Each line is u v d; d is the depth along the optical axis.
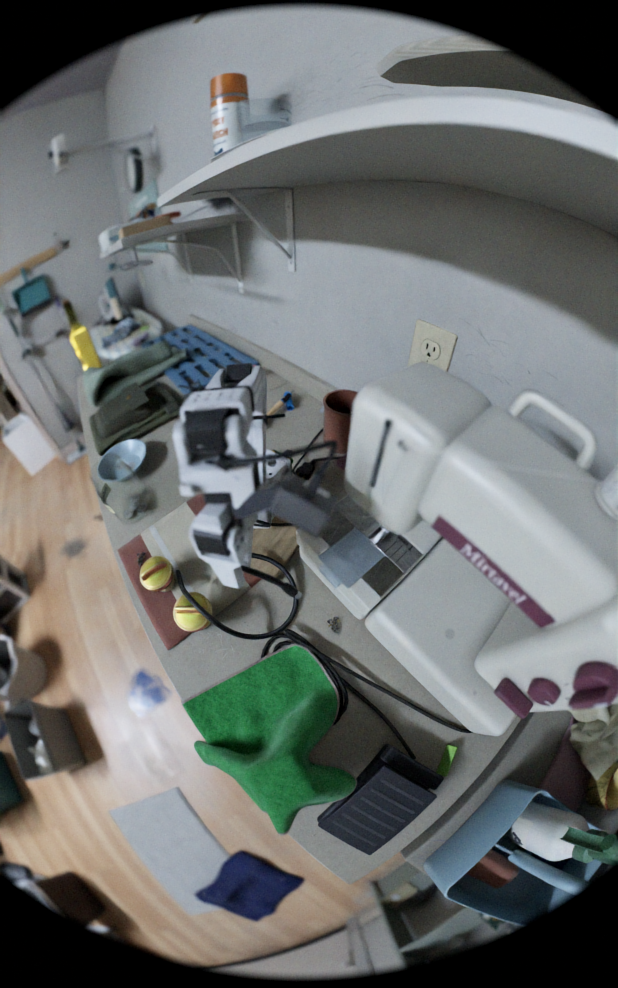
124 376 0.743
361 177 0.235
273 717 0.274
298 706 0.275
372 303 0.402
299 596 0.307
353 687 0.301
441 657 0.247
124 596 1.258
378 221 0.293
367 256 0.349
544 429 0.287
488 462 0.150
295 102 0.187
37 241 0.843
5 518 1.553
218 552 0.227
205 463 0.212
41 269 0.993
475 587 0.291
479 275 0.247
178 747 0.836
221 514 0.222
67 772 0.638
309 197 0.336
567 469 0.148
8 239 0.682
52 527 1.511
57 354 1.451
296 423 0.600
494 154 0.071
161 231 0.372
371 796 0.188
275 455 0.181
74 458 1.895
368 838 0.158
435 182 0.194
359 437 0.218
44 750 0.565
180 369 0.761
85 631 1.121
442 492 0.180
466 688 0.223
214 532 0.219
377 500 0.243
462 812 0.183
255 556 0.382
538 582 0.139
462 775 0.210
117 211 1.064
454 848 0.135
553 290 0.186
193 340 0.902
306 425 0.596
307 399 0.655
